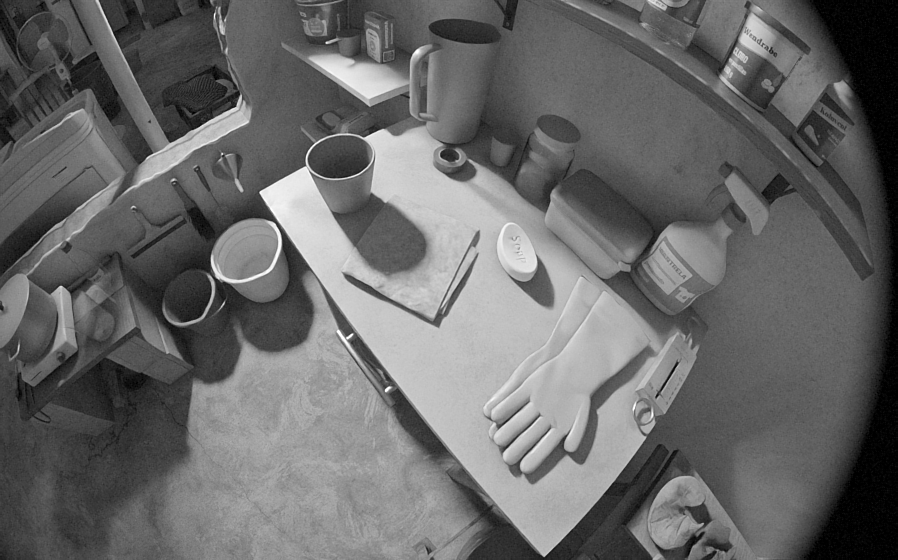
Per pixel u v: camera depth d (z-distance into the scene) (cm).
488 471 36.8
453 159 62.4
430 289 48.1
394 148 63.9
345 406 114.1
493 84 60.7
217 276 110.4
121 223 94.1
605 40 36.9
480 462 37.4
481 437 39.0
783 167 16.8
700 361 49.5
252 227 124.6
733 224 29.8
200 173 101.4
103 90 210.5
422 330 46.0
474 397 41.5
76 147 84.9
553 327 45.9
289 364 121.3
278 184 59.6
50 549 70.7
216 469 101.0
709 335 45.7
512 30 48.9
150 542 83.6
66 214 96.5
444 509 96.5
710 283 36.2
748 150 27.5
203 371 118.8
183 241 119.4
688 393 55.0
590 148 51.2
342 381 118.5
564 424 37.9
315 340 126.0
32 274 76.3
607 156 49.1
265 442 107.0
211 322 114.8
